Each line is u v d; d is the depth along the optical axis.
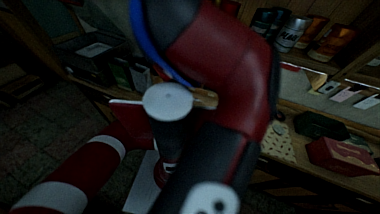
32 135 1.493
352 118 0.797
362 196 0.656
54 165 1.318
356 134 0.832
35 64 2.043
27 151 1.377
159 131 0.200
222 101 0.151
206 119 0.261
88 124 1.662
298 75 0.731
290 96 0.844
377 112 0.718
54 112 1.724
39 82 1.946
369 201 0.665
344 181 0.650
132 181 1.300
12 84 1.685
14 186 1.174
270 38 0.571
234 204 0.105
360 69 0.483
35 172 1.262
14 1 1.266
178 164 0.139
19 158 1.326
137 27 0.113
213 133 0.123
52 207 0.171
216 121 0.134
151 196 0.587
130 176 1.327
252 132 0.114
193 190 0.108
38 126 1.572
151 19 0.108
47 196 0.176
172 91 0.189
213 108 0.244
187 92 0.192
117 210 1.143
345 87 0.673
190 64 0.133
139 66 0.771
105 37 0.941
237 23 0.120
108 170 0.275
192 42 0.118
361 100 0.704
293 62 0.511
